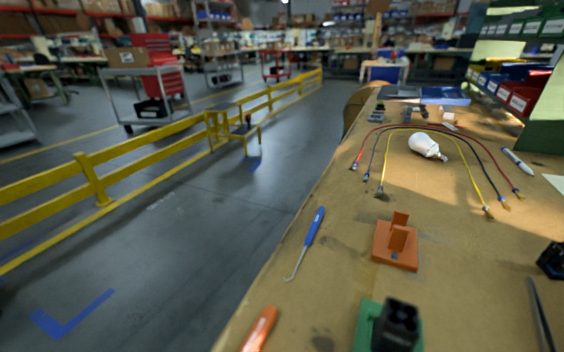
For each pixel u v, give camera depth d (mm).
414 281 274
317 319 240
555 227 342
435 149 521
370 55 3029
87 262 1418
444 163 520
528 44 4388
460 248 314
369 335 211
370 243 326
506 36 745
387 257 293
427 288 266
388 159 546
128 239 1575
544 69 730
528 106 532
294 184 2104
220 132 3093
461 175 474
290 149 2775
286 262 303
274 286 274
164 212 1815
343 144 631
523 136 544
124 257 1443
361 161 542
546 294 256
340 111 4128
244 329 234
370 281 276
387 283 273
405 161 535
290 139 3051
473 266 289
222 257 1418
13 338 1059
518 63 833
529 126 531
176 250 1478
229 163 2508
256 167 2408
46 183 1574
